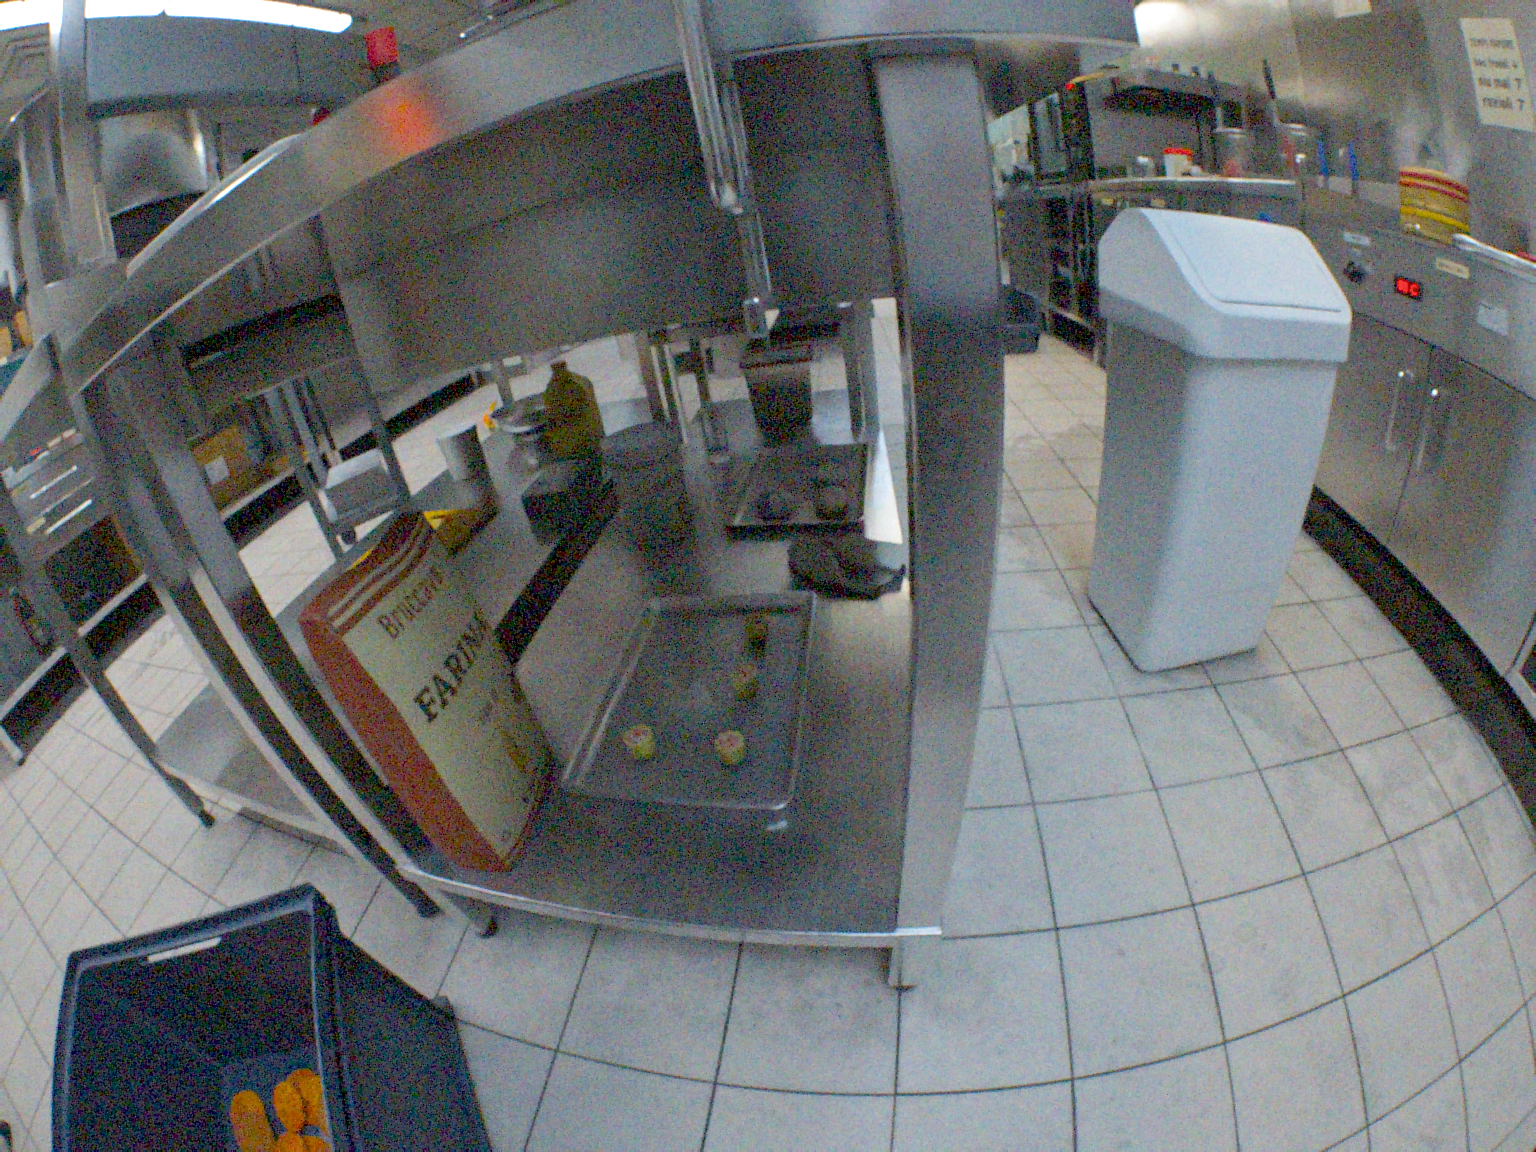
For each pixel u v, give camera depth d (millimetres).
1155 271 635
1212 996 421
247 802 687
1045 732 848
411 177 202
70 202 213
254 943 429
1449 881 323
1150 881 585
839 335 3654
